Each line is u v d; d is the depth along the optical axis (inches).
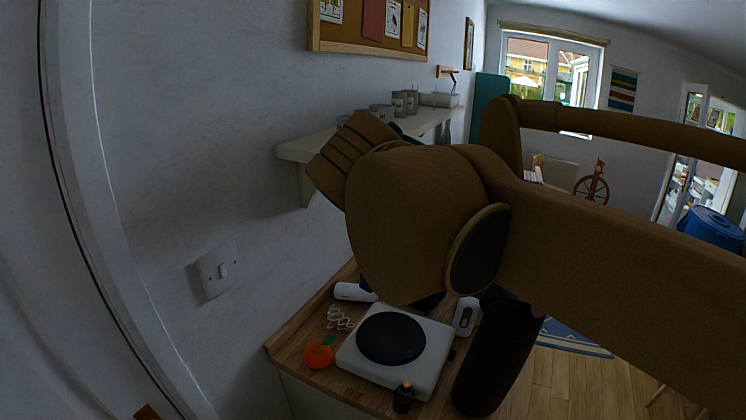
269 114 21.16
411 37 40.24
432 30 49.96
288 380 28.25
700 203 114.08
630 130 4.44
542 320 15.79
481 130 7.84
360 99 32.65
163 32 12.10
